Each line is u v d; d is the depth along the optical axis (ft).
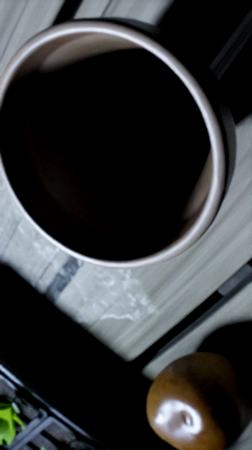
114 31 0.526
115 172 0.843
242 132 0.846
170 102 0.885
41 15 0.916
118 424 1.344
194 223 0.606
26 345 1.399
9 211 1.237
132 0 0.815
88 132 0.836
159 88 0.860
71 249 0.722
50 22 0.918
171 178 0.818
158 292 1.125
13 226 1.257
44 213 0.745
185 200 0.706
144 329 1.208
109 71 0.809
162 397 1.016
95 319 1.278
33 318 4.329
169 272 1.080
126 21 0.538
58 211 0.763
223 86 0.820
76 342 1.371
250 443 1.251
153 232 0.715
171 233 0.676
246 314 1.034
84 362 1.403
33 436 1.429
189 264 1.044
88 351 1.365
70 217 0.766
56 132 0.778
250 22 2.255
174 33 0.813
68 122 0.795
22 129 0.729
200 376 0.985
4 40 0.989
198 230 0.601
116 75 0.835
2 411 1.268
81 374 1.442
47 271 1.276
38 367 1.356
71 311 1.310
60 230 0.740
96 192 0.803
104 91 0.843
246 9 0.743
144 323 1.197
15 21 0.952
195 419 0.957
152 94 0.872
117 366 1.337
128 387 1.365
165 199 0.764
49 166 0.774
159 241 0.680
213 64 2.474
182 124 0.873
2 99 0.654
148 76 0.857
